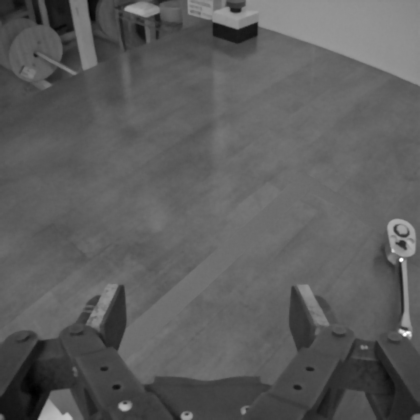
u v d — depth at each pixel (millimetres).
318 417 93
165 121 559
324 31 722
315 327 136
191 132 540
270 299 360
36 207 443
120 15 1375
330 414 115
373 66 694
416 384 100
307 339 141
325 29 718
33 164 497
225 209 439
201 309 353
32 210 439
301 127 549
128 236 412
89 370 101
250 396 101
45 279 374
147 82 642
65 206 443
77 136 538
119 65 691
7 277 374
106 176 478
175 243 406
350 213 434
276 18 779
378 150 515
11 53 1761
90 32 1411
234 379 109
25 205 445
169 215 433
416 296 358
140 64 691
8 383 99
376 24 640
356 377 124
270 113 573
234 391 103
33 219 429
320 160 498
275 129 545
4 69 2280
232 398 100
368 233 414
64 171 486
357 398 293
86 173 483
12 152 517
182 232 416
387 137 537
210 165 491
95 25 2487
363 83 647
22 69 1855
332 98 607
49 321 342
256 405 86
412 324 337
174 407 96
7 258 391
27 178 478
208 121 558
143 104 593
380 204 444
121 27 1414
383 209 438
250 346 328
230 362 318
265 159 499
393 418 105
